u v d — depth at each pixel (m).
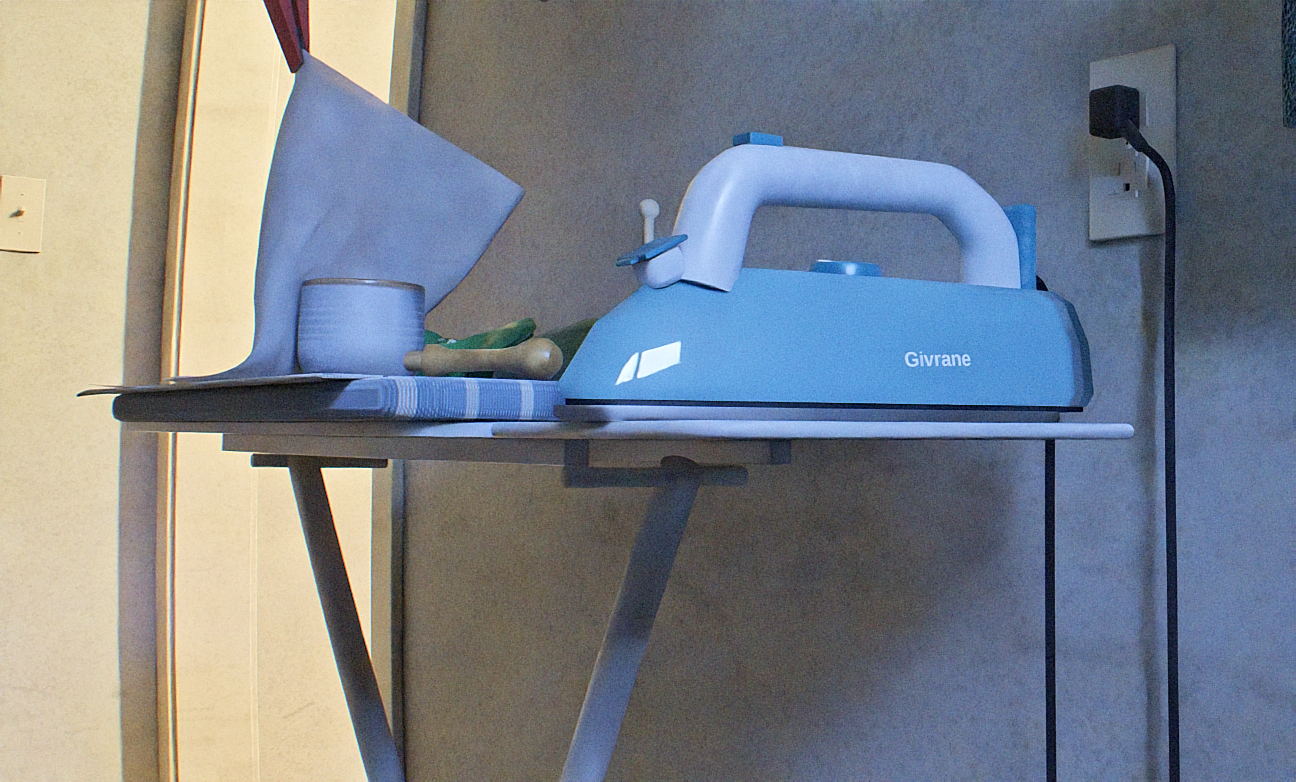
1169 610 0.894
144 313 2.287
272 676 2.391
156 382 2.293
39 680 2.099
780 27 1.231
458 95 1.622
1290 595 0.870
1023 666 0.999
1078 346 0.875
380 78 2.629
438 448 0.942
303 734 2.419
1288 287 0.889
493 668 1.474
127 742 2.193
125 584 2.223
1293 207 0.892
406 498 1.635
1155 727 0.925
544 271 1.456
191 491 2.258
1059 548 0.987
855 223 1.147
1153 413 0.946
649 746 1.279
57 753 2.105
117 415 1.120
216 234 2.323
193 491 2.261
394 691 1.606
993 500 1.029
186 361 2.271
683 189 1.304
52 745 2.100
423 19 1.698
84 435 2.196
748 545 1.203
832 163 0.804
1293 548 0.872
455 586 1.540
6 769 2.039
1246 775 0.879
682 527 0.928
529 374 0.807
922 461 1.077
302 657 2.434
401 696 1.611
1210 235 0.929
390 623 1.614
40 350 2.154
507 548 1.468
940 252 1.083
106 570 2.202
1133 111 0.955
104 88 2.258
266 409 0.859
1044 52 1.033
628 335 0.707
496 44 1.570
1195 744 0.904
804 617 1.150
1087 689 0.962
